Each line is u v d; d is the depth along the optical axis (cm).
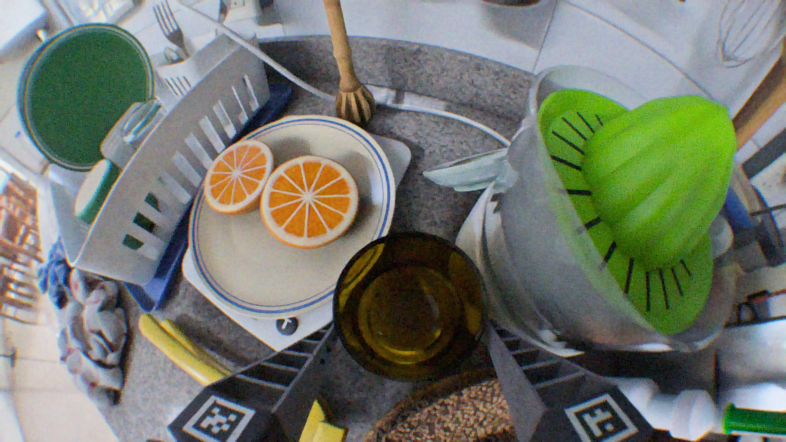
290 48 30.1
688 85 11.8
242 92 24.5
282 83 34.6
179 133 18.1
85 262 10.2
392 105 29.6
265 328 17.2
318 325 17.5
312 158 18.9
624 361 13.1
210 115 21.3
